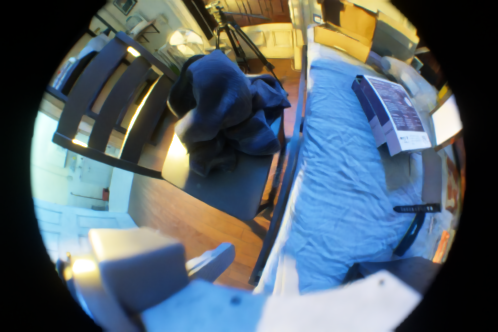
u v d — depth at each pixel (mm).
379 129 142
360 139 174
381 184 144
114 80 591
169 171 402
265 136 278
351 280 103
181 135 266
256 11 496
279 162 764
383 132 132
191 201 879
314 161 199
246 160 326
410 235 71
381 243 115
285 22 557
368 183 155
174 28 552
